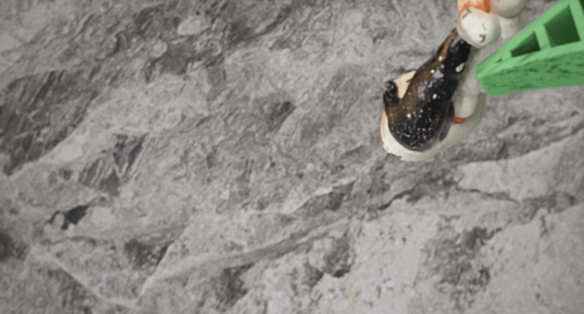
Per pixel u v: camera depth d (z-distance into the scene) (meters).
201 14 0.943
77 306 0.861
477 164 0.830
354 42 0.897
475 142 0.837
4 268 0.890
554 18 0.526
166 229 0.869
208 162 0.884
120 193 0.892
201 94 0.911
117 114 0.923
